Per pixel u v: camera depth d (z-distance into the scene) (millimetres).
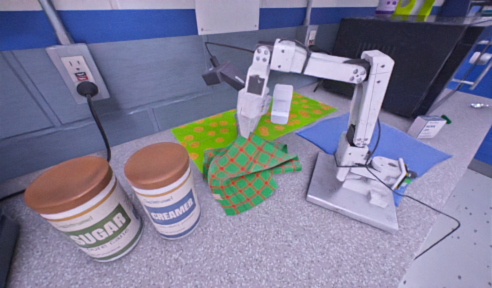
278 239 322
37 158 443
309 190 383
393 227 321
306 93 844
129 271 283
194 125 619
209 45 550
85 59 370
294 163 463
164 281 273
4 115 376
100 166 249
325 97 809
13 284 269
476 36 469
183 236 319
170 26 469
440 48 525
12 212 362
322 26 794
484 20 583
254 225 342
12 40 336
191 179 284
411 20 574
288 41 282
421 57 562
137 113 526
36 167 450
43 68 376
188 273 281
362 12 910
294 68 266
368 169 330
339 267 288
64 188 221
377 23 619
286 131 592
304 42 713
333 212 364
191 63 545
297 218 353
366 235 328
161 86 528
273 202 381
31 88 383
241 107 310
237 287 267
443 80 542
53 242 317
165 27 464
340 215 358
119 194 266
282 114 606
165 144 287
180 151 274
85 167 249
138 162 257
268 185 401
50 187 222
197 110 636
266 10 603
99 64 424
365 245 314
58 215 211
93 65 381
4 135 391
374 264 291
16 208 369
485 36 526
